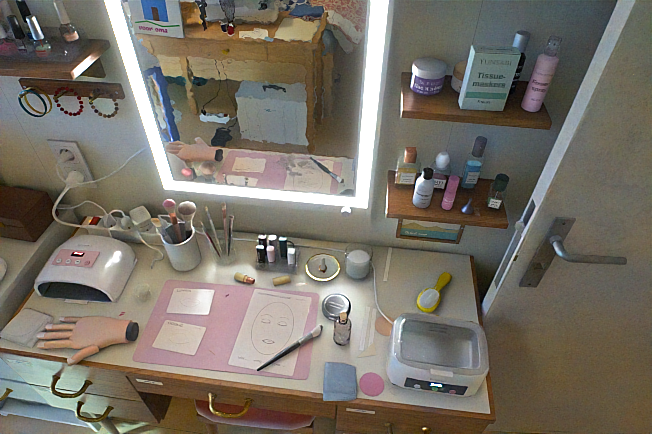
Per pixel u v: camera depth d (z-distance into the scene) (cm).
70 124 107.2
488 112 76.3
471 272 115.6
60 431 157.0
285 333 101.9
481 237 116.4
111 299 106.3
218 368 95.7
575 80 83.5
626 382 126.6
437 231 115.6
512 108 77.3
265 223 123.4
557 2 74.4
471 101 75.6
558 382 128.5
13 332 100.0
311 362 97.1
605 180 74.9
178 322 103.6
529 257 90.1
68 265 104.6
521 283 95.3
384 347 99.9
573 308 101.8
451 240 116.9
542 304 101.4
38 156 116.3
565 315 104.0
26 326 101.2
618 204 78.5
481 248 119.4
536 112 76.5
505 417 148.7
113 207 127.0
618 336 109.3
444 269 116.2
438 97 79.7
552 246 86.5
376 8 75.7
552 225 82.5
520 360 120.4
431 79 77.5
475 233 115.7
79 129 107.9
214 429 133.3
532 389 132.6
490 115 75.6
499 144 95.8
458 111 76.3
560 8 75.0
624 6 56.6
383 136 98.2
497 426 154.7
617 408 139.5
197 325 103.2
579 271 92.3
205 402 120.5
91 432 157.1
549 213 81.1
